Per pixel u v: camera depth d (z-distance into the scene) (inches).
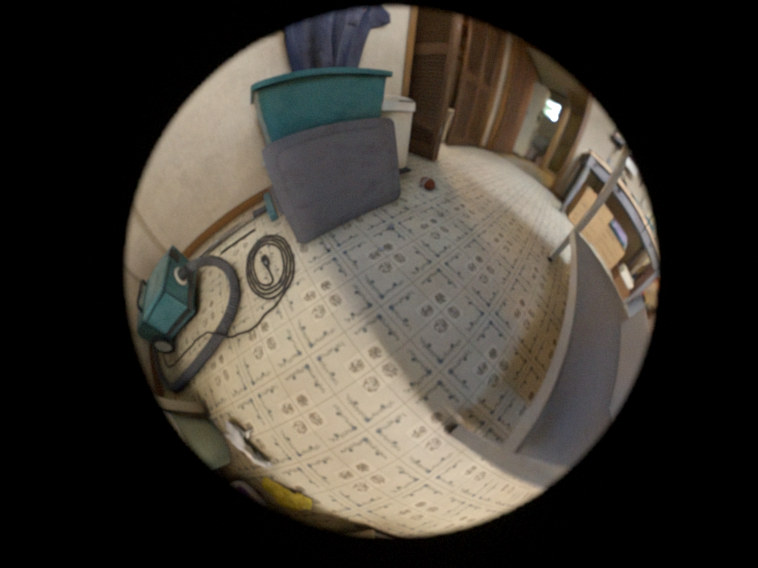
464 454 8.32
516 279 19.89
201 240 19.28
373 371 13.44
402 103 18.72
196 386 7.25
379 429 10.31
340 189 19.76
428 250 21.33
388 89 23.26
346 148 16.68
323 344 14.36
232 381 9.99
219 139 10.94
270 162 11.87
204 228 18.85
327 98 10.70
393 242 21.65
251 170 20.60
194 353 9.72
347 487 5.74
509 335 15.53
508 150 75.93
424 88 23.52
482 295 18.26
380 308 16.85
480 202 29.71
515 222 27.72
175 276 9.02
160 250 9.74
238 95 7.14
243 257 18.98
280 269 18.41
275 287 17.03
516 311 17.21
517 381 12.43
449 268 20.04
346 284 18.03
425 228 23.54
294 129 11.72
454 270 19.93
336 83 9.47
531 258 22.57
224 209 20.88
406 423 10.75
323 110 11.85
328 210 20.39
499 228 25.67
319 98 10.18
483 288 18.79
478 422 10.37
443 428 10.35
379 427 10.43
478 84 30.23
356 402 11.67
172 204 9.28
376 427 10.41
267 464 4.79
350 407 11.33
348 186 20.23
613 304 8.03
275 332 14.26
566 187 40.79
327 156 15.90
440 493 5.23
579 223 14.43
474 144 62.38
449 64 14.29
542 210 34.62
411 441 9.65
